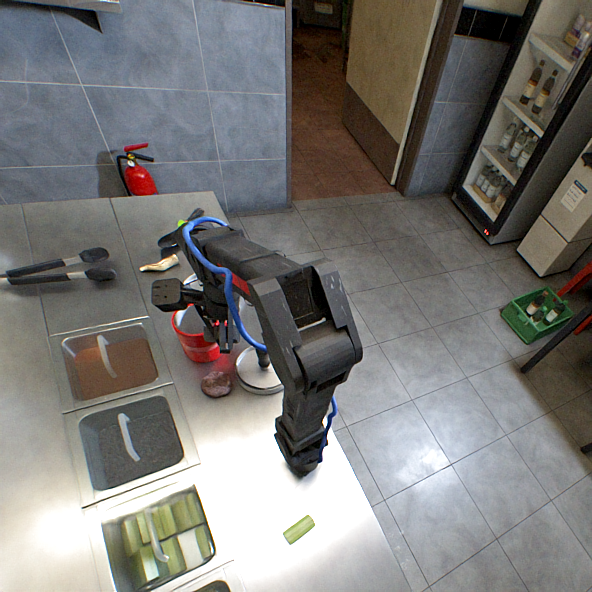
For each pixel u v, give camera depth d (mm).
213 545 623
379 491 1586
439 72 2108
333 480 680
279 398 735
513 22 2079
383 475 1627
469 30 1998
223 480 630
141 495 586
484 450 1830
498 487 1746
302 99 3127
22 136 1487
